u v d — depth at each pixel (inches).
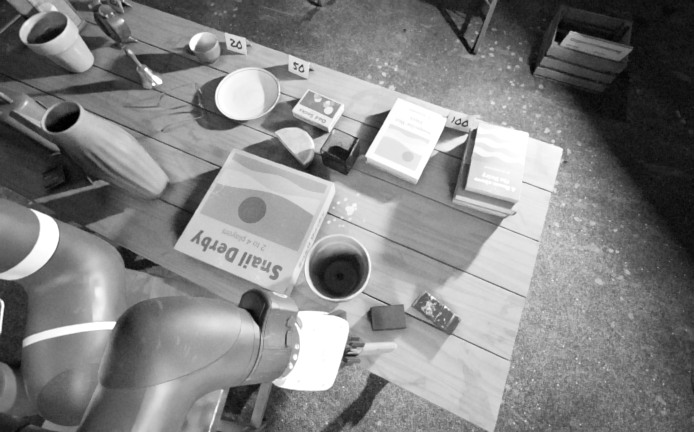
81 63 39.82
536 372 53.63
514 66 77.78
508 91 75.06
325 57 79.91
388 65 78.60
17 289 60.22
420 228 32.42
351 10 85.83
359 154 35.72
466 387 27.20
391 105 38.07
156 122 37.77
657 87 74.72
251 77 39.54
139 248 32.18
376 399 52.61
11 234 17.08
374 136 36.54
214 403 31.17
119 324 10.99
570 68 71.24
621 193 65.15
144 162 30.02
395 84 76.41
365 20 84.37
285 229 30.05
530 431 50.63
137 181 30.20
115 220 33.33
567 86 75.29
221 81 39.89
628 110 72.51
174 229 32.85
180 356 11.03
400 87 76.06
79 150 25.18
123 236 32.68
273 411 52.24
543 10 84.55
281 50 81.03
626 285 58.52
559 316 56.78
